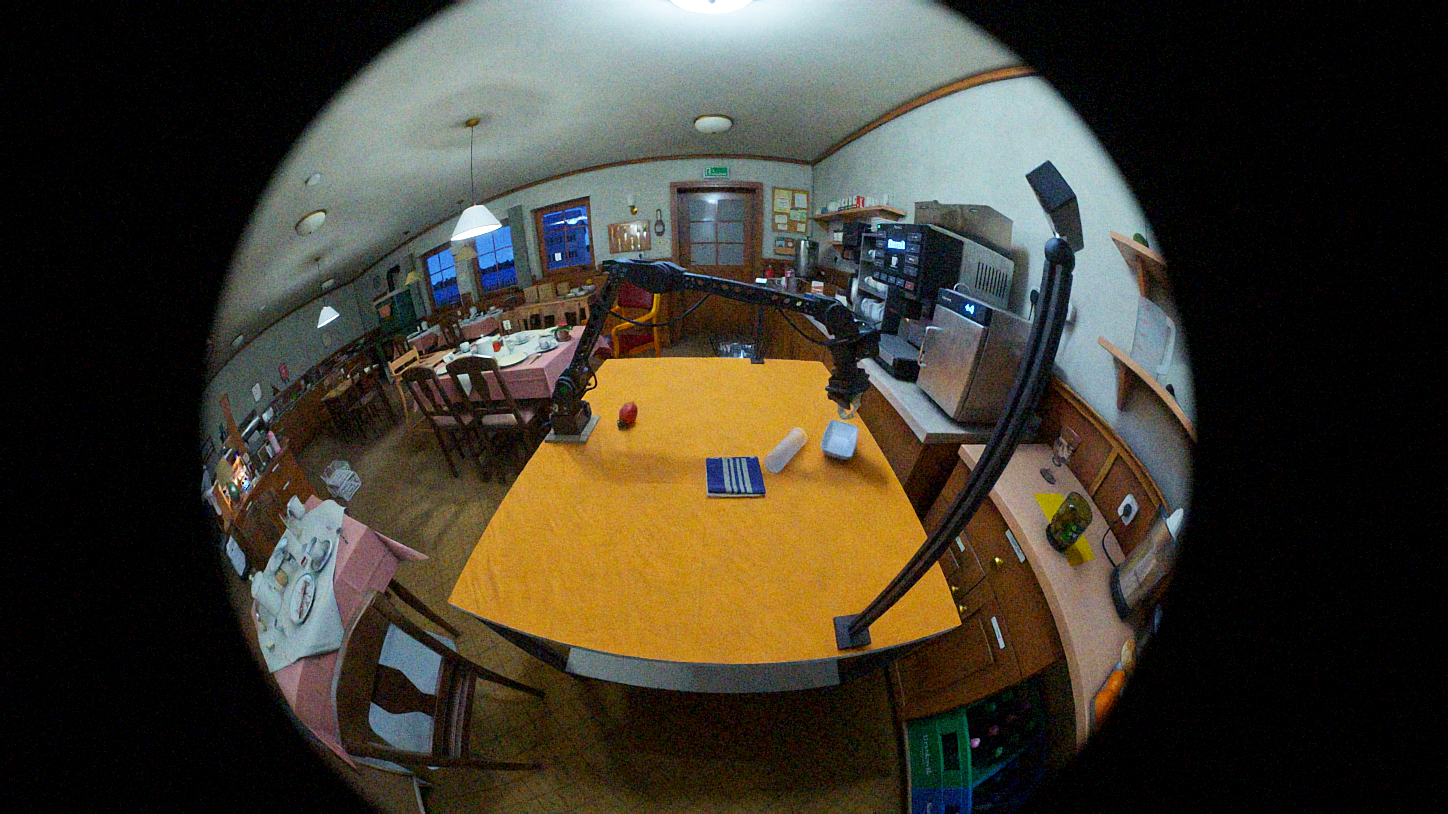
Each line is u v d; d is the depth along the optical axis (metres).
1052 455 0.536
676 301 3.736
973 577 0.513
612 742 0.680
